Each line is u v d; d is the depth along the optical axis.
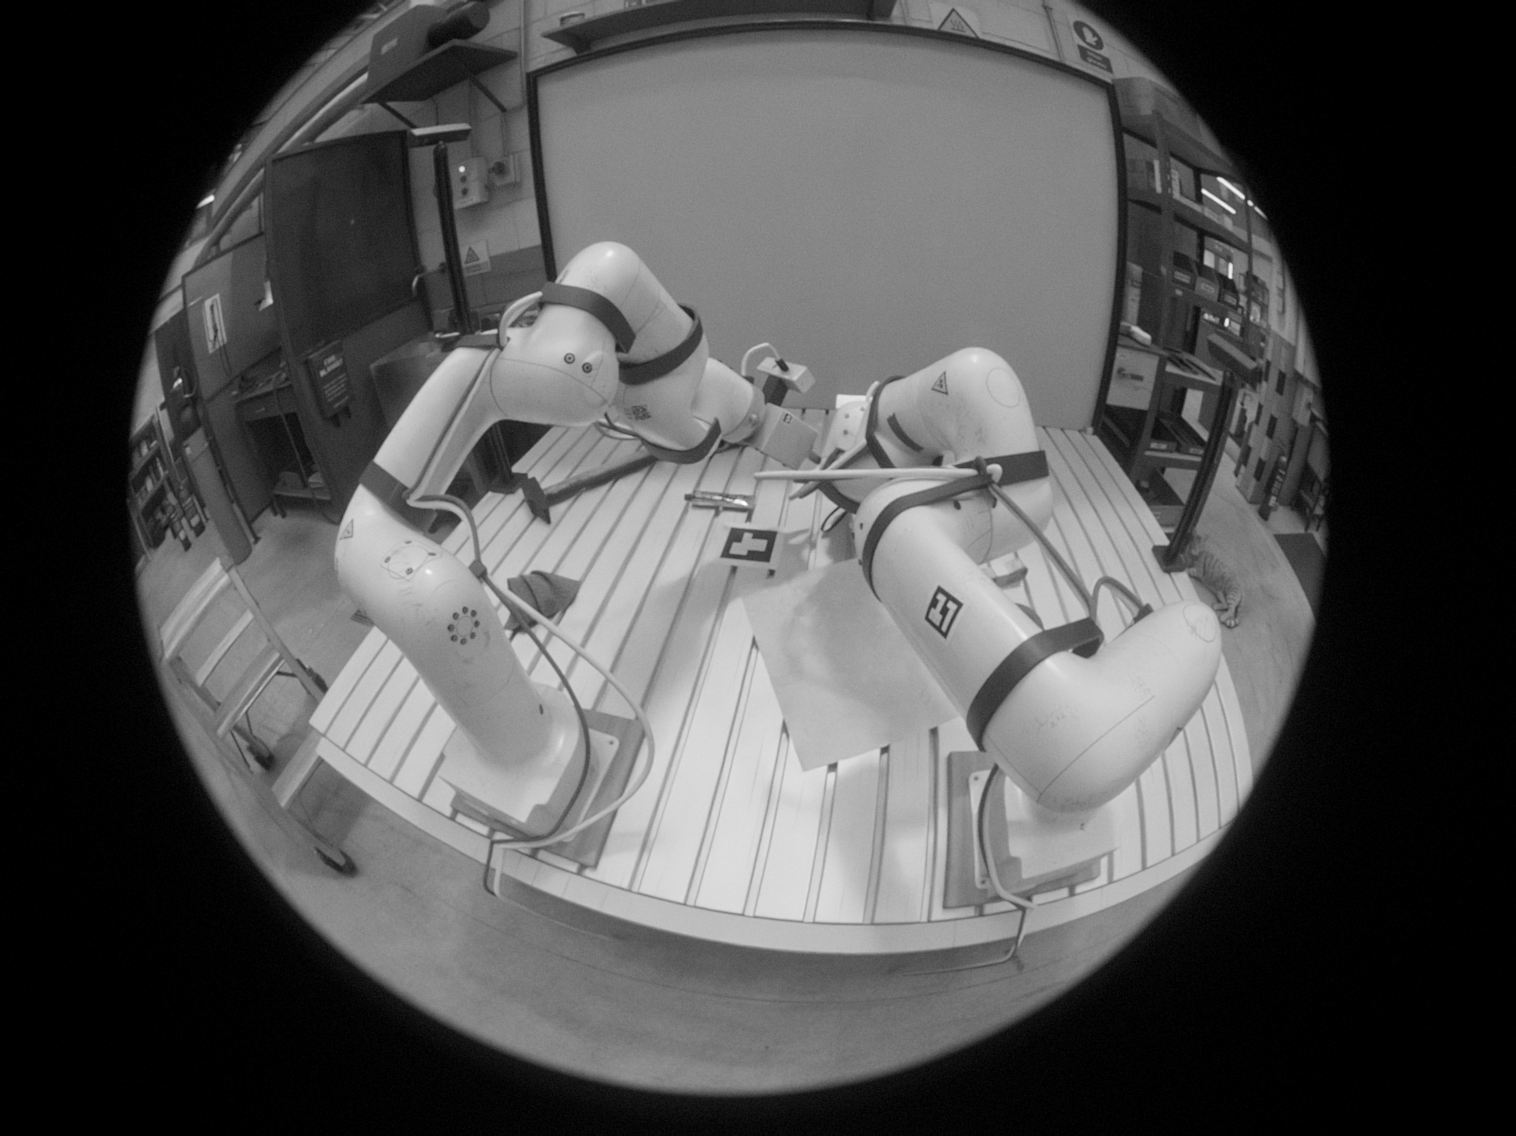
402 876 0.774
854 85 0.685
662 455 0.560
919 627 0.261
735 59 0.694
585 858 0.346
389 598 0.256
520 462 0.992
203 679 0.631
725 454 0.952
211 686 1.107
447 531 2.101
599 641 0.589
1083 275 0.772
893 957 0.653
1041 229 0.751
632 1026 0.523
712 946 0.735
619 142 0.835
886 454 0.437
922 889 0.304
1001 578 0.596
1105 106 0.519
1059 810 0.156
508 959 0.642
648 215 0.923
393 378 1.633
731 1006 0.587
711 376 0.556
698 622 0.609
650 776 0.435
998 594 0.224
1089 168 0.631
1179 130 0.642
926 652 0.257
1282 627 0.946
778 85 0.716
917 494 0.305
